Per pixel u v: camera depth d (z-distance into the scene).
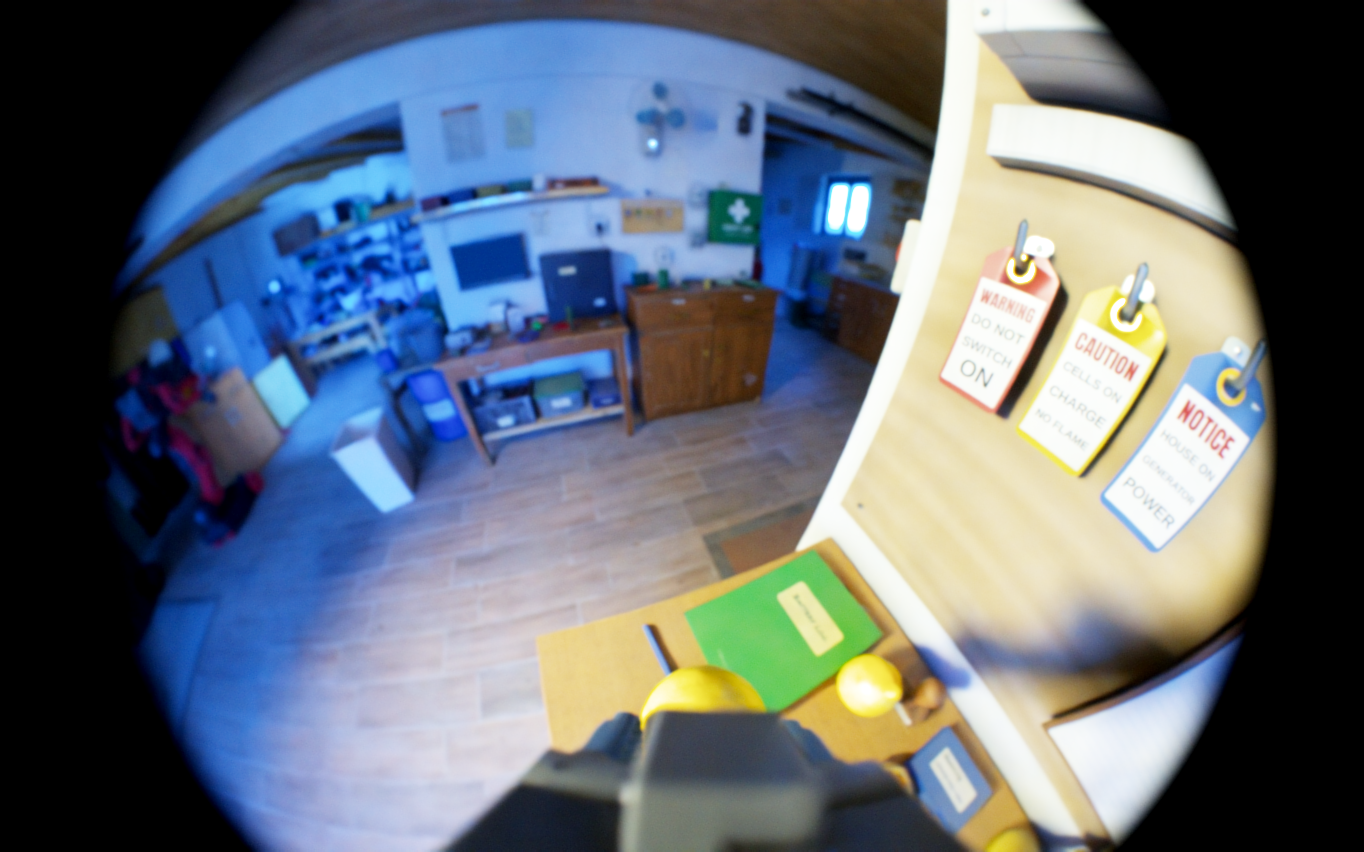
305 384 2.572
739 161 1.545
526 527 1.441
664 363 1.869
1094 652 0.106
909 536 0.300
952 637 0.247
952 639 0.246
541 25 0.751
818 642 0.314
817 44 0.937
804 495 1.639
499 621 1.063
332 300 3.138
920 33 0.587
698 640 0.322
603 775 0.054
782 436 2.053
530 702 0.843
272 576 0.947
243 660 0.555
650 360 1.815
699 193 1.585
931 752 0.197
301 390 2.312
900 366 0.286
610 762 0.060
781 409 2.320
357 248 2.952
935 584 0.269
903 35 0.649
